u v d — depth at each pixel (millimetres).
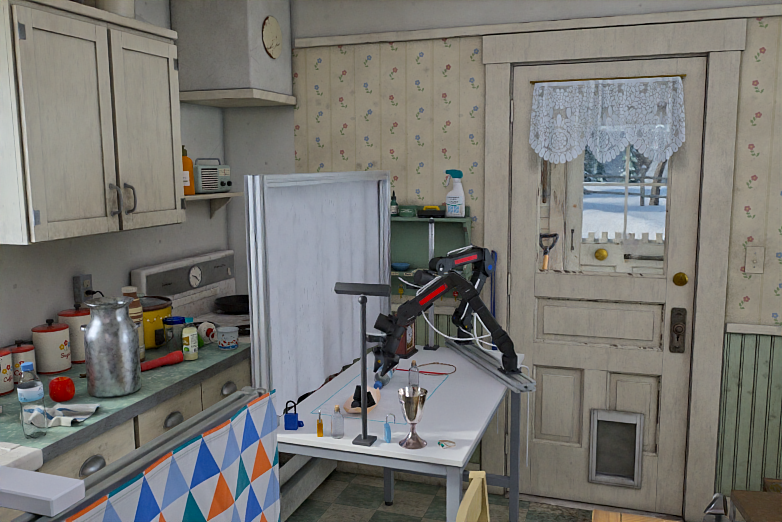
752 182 2927
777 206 2909
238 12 3124
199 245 3538
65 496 556
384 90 3388
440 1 3244
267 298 2150
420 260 3435
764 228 2936
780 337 2965
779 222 2915
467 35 3208
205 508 724
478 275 3093
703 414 3098
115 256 2957
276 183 2173
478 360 2876
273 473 860
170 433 716
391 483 3343
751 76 2875
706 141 2945
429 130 3343
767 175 2906
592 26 3029
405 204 3432
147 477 633
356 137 3467
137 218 2598
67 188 2278
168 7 3231
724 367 3054
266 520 851
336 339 2806
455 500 2016
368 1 3354
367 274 3144
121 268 2995
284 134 3592
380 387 2595
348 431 2208
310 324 2568
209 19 3175
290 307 2402
